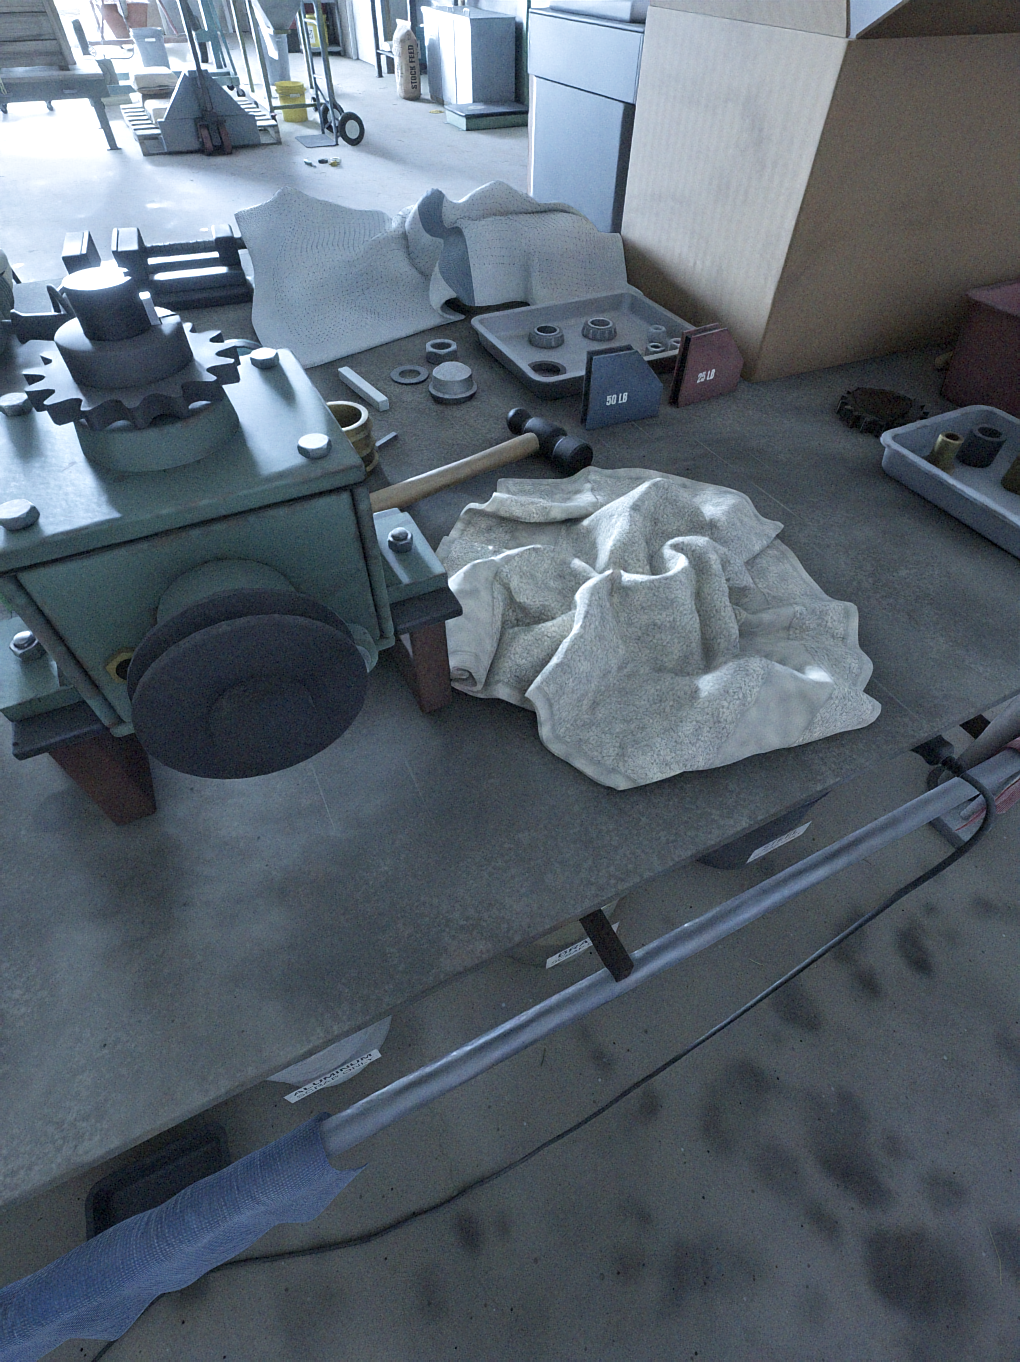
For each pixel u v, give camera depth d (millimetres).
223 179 4370
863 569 566
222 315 907
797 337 768
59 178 4338
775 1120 975
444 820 404
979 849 1265
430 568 395
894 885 1215
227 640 235
